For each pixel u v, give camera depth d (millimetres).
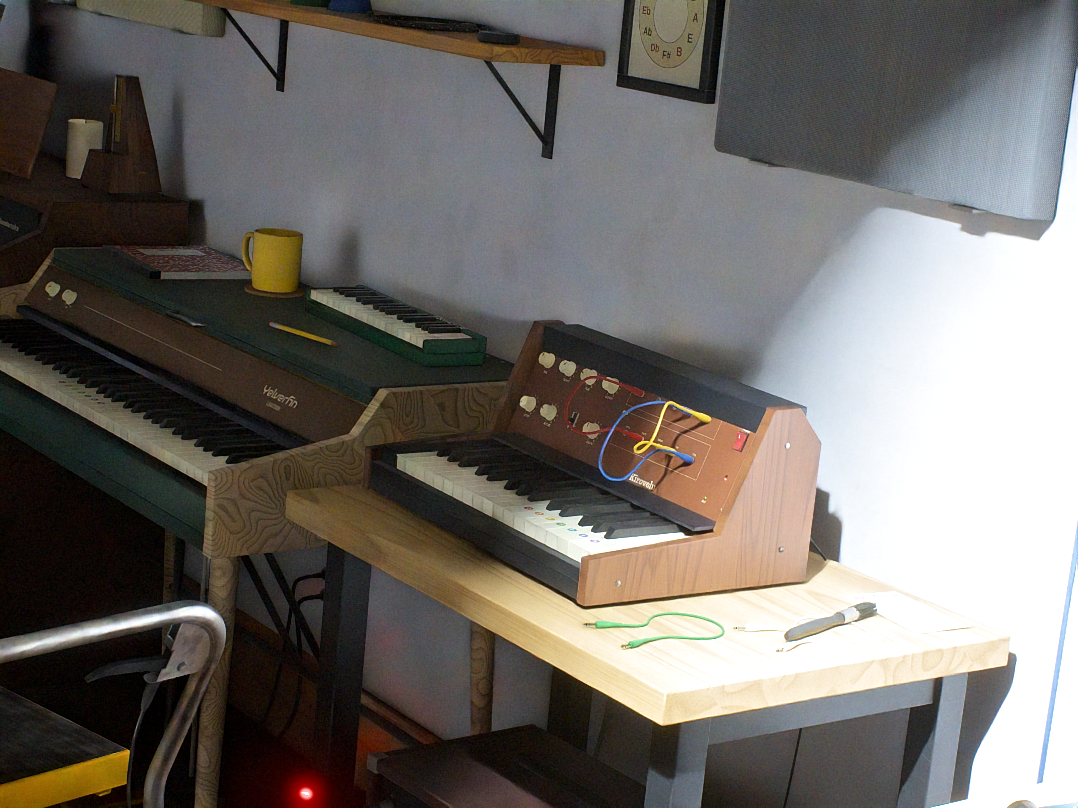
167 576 4210
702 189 3064
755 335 2991
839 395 2866
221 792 3845
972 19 2579
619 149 3208
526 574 2663
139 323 3635
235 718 4187
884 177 2709
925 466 2749
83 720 4107
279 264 3693
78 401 3363
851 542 2863
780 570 2697
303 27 3914
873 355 2812
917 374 2752
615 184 3220
